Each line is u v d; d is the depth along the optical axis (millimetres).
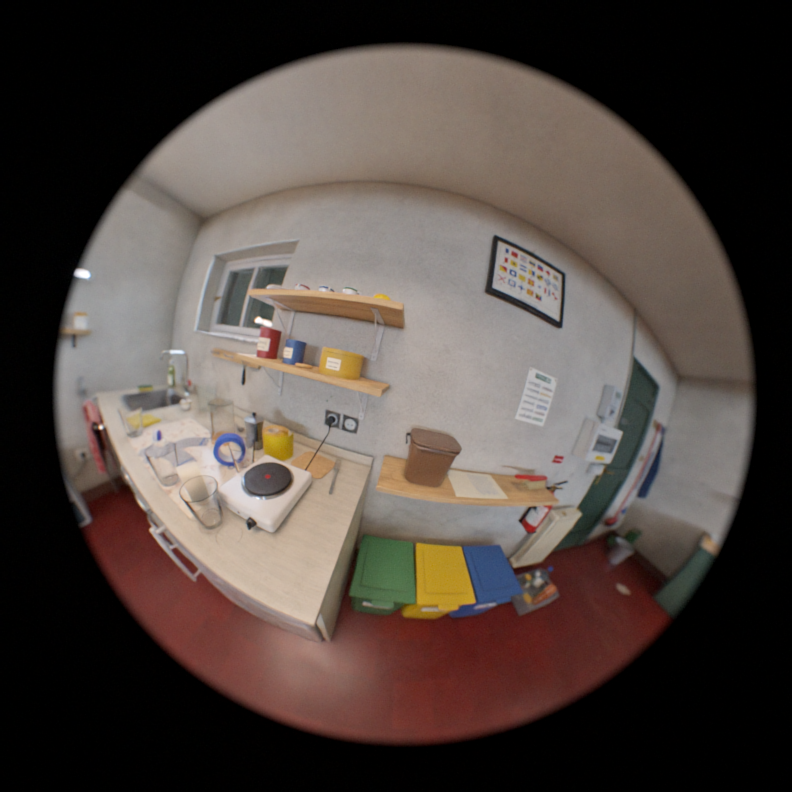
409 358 628
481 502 487
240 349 631
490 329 600
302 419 681
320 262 561
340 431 685
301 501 393
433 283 575
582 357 597
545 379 623
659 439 616
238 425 596
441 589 462
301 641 241
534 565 789
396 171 403
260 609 171
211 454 368
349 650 266
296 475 422
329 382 449
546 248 508
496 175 318
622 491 771
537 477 600
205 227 458
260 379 655
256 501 275
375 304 411
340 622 393
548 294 540
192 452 321
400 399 655
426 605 418
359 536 805
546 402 641
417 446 495
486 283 566
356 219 520
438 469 516
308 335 619
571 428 663
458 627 426
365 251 553
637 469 730
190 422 433
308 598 159
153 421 281
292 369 444
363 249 551
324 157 308
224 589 183
